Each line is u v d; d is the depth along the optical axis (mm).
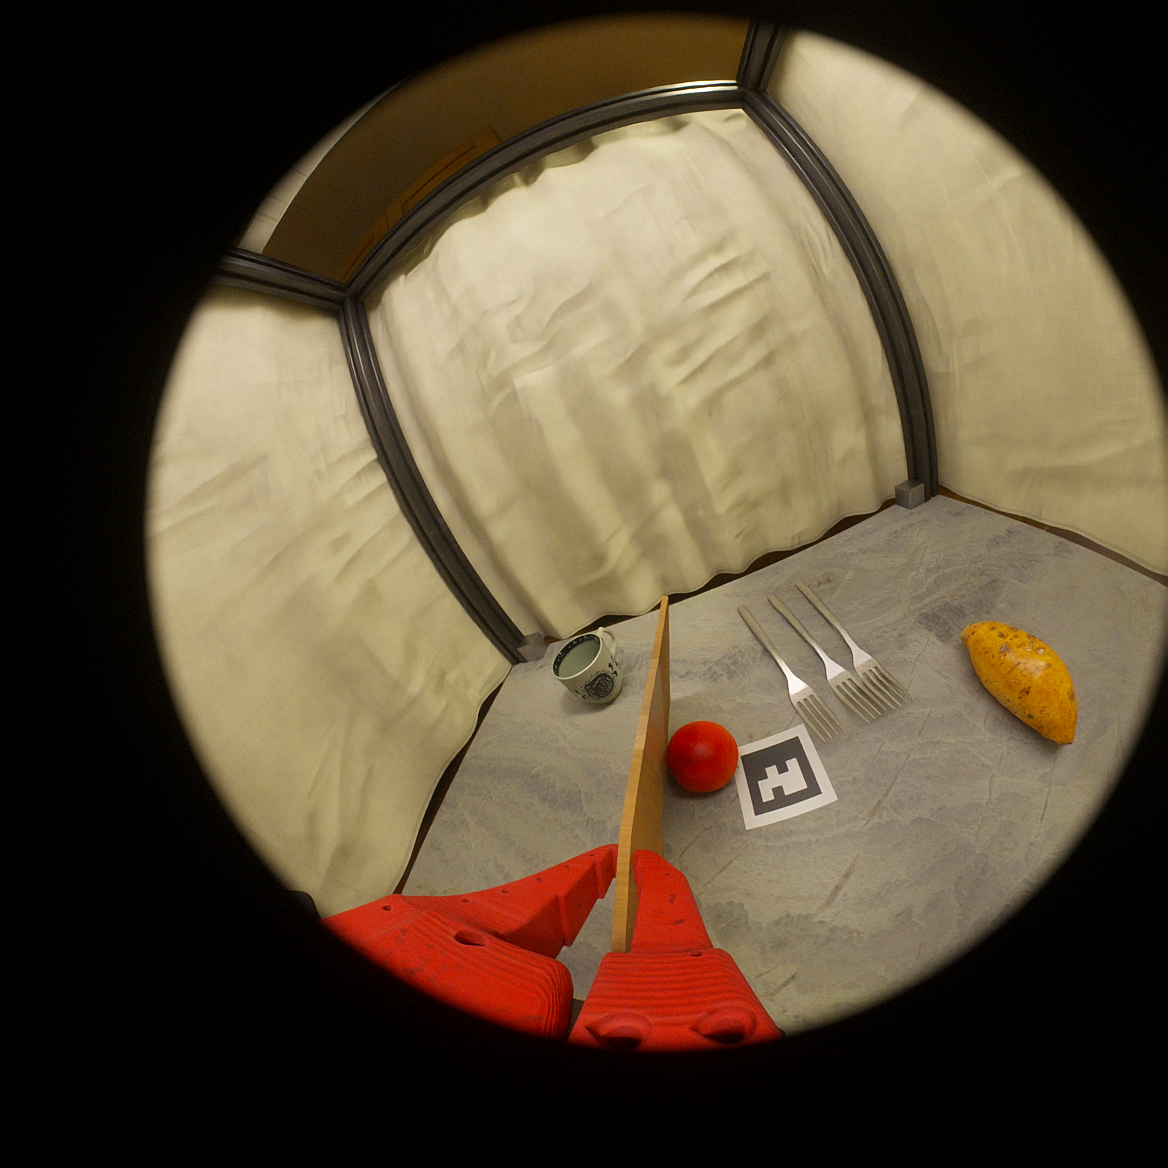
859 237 166
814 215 189
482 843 113
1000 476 177
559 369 299
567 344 279
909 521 291
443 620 315
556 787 172
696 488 358
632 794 63
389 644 215
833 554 325
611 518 367
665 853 102
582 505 344
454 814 141
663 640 146
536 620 446
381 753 141
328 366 170
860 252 182
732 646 271
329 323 153
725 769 130
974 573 164
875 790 88
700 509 374
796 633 245
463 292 229
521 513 370
